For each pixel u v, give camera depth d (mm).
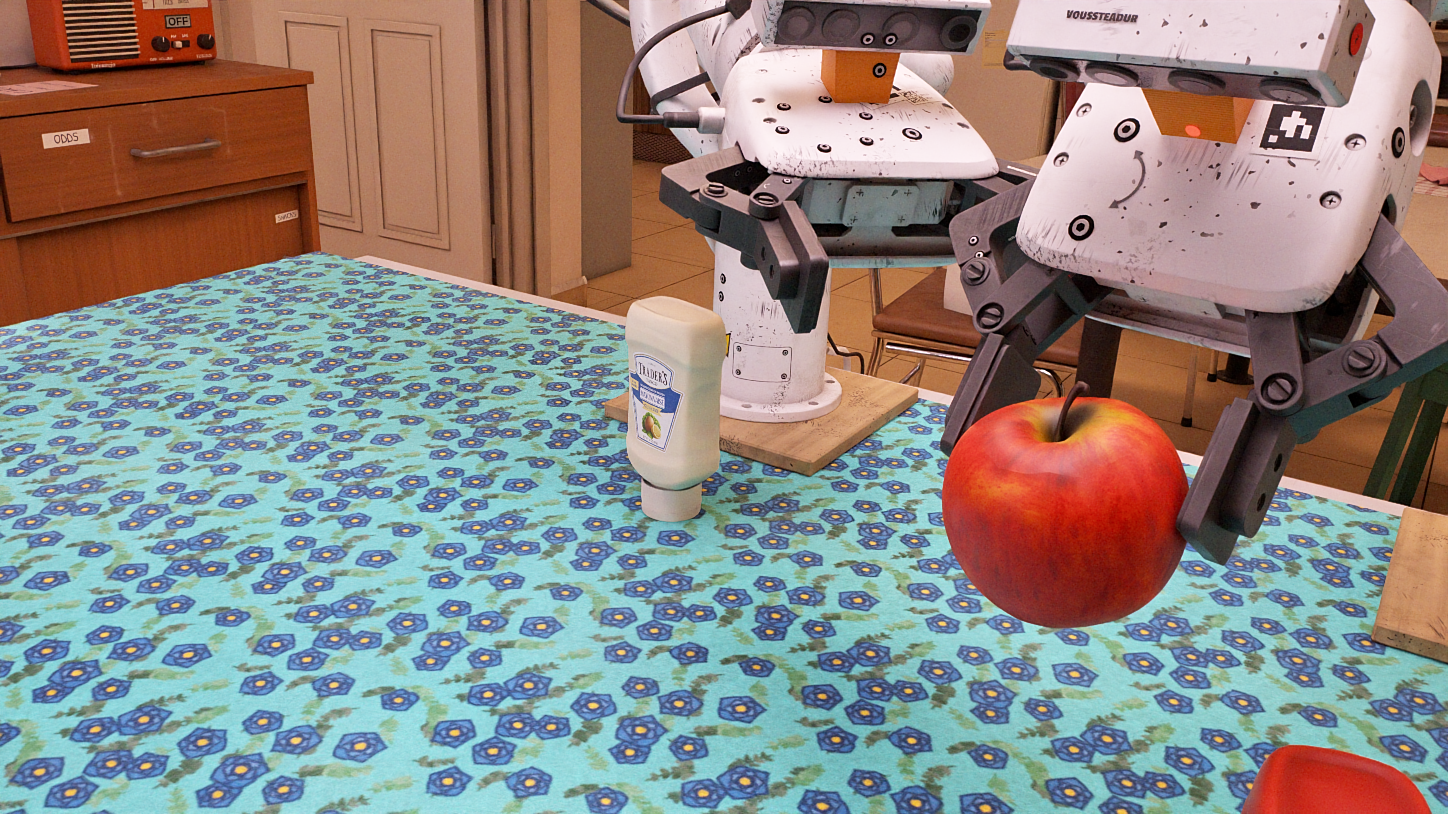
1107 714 641
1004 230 404
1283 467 333
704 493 871
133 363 1068
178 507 817
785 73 506
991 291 392
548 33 3363
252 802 551
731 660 674
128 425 941
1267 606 752
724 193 449
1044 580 326
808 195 470
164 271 2123
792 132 467
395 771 575
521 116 3360
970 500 336
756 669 667
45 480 846
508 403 1015
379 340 1151
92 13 2063
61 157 1876
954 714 636
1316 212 326
